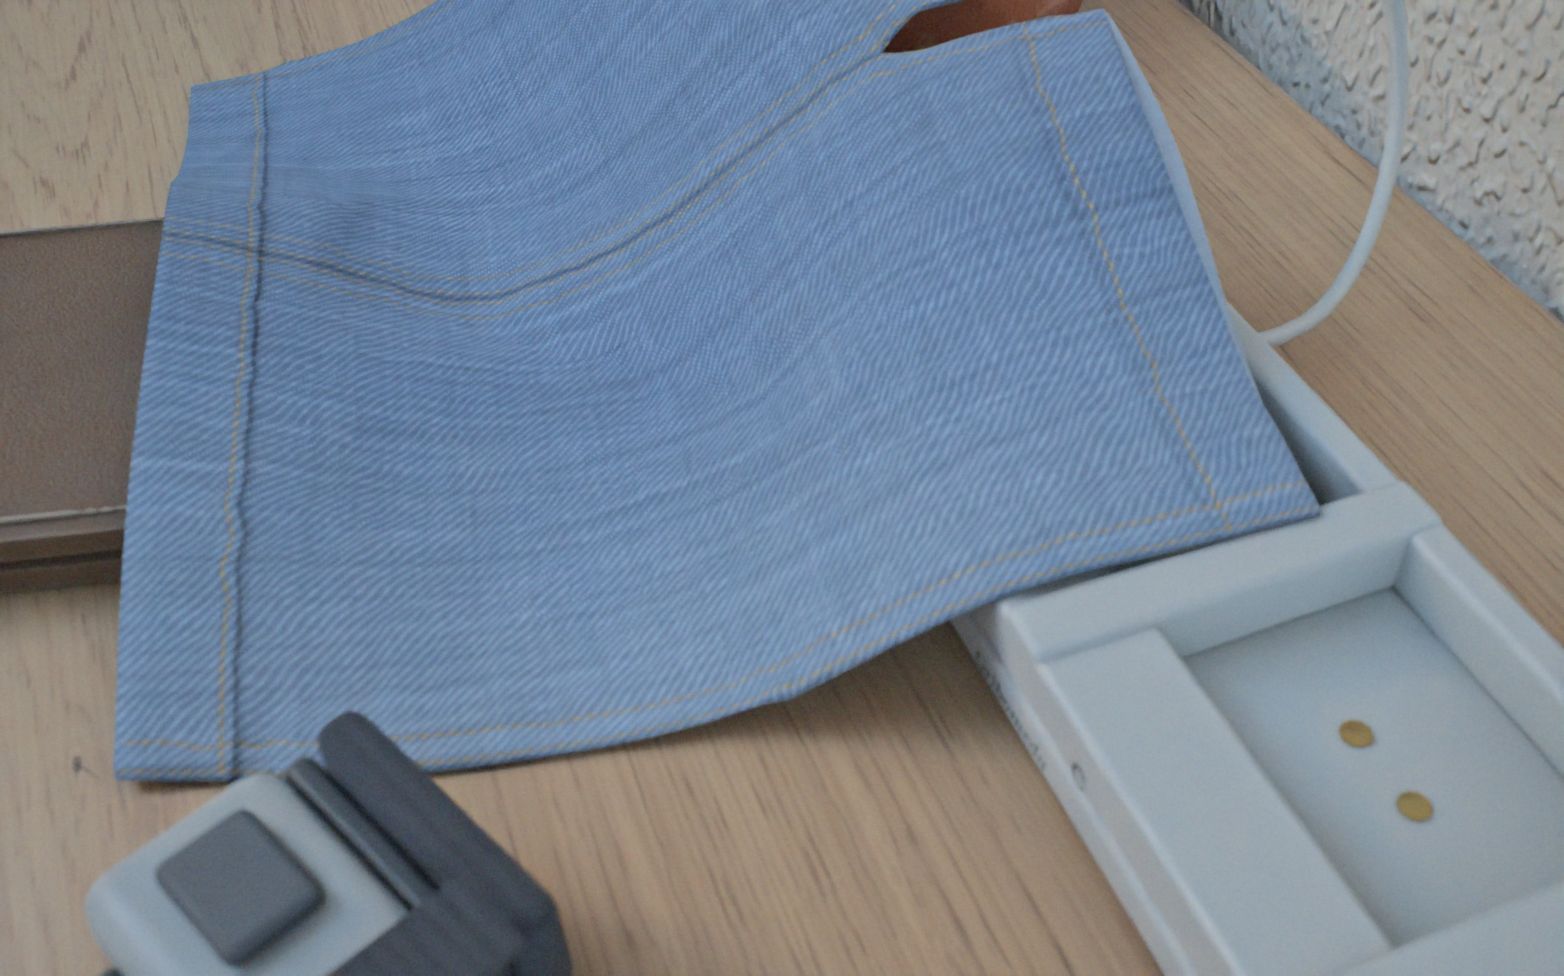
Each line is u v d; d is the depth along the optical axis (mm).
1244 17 488
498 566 320
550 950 225
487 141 431
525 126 428
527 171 419
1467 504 331
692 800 282
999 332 310
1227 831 243
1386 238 398
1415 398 355
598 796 283
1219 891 236
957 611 278
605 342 367
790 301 340
